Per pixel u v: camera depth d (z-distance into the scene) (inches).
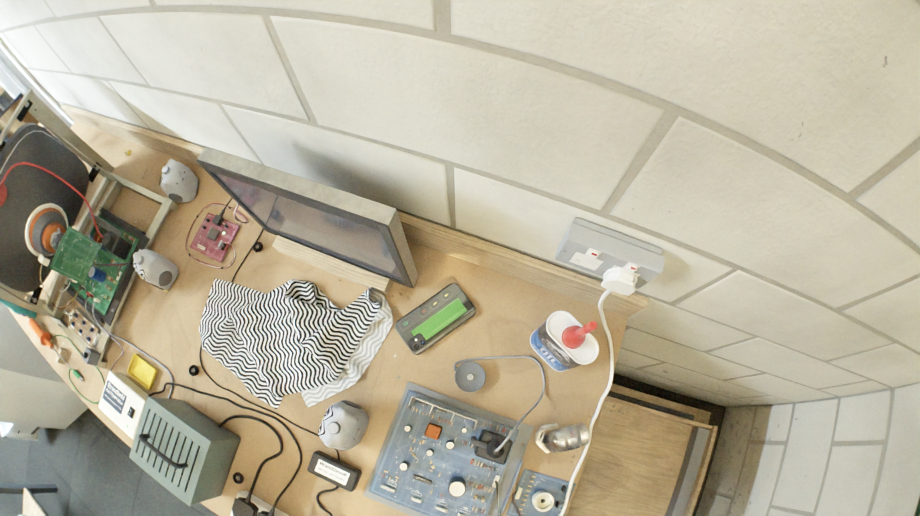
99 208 33.90
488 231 28.58
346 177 28.63
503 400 29.80
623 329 31.67
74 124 41.13
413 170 24.22
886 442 22.53
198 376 29.87
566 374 30.46
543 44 12.56
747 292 21.88
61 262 22.41
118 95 28.90
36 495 45.70
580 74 13.25
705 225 17.98
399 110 19.06
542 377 30.40
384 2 12.97
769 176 13.21
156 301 32.13
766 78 9.70
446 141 20.21
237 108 24.29
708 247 19.56
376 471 27.41
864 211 11.65
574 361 24.93
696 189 16.02
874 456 23.39
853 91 8.04
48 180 24.63
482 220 27.30
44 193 24.09
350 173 27.76
